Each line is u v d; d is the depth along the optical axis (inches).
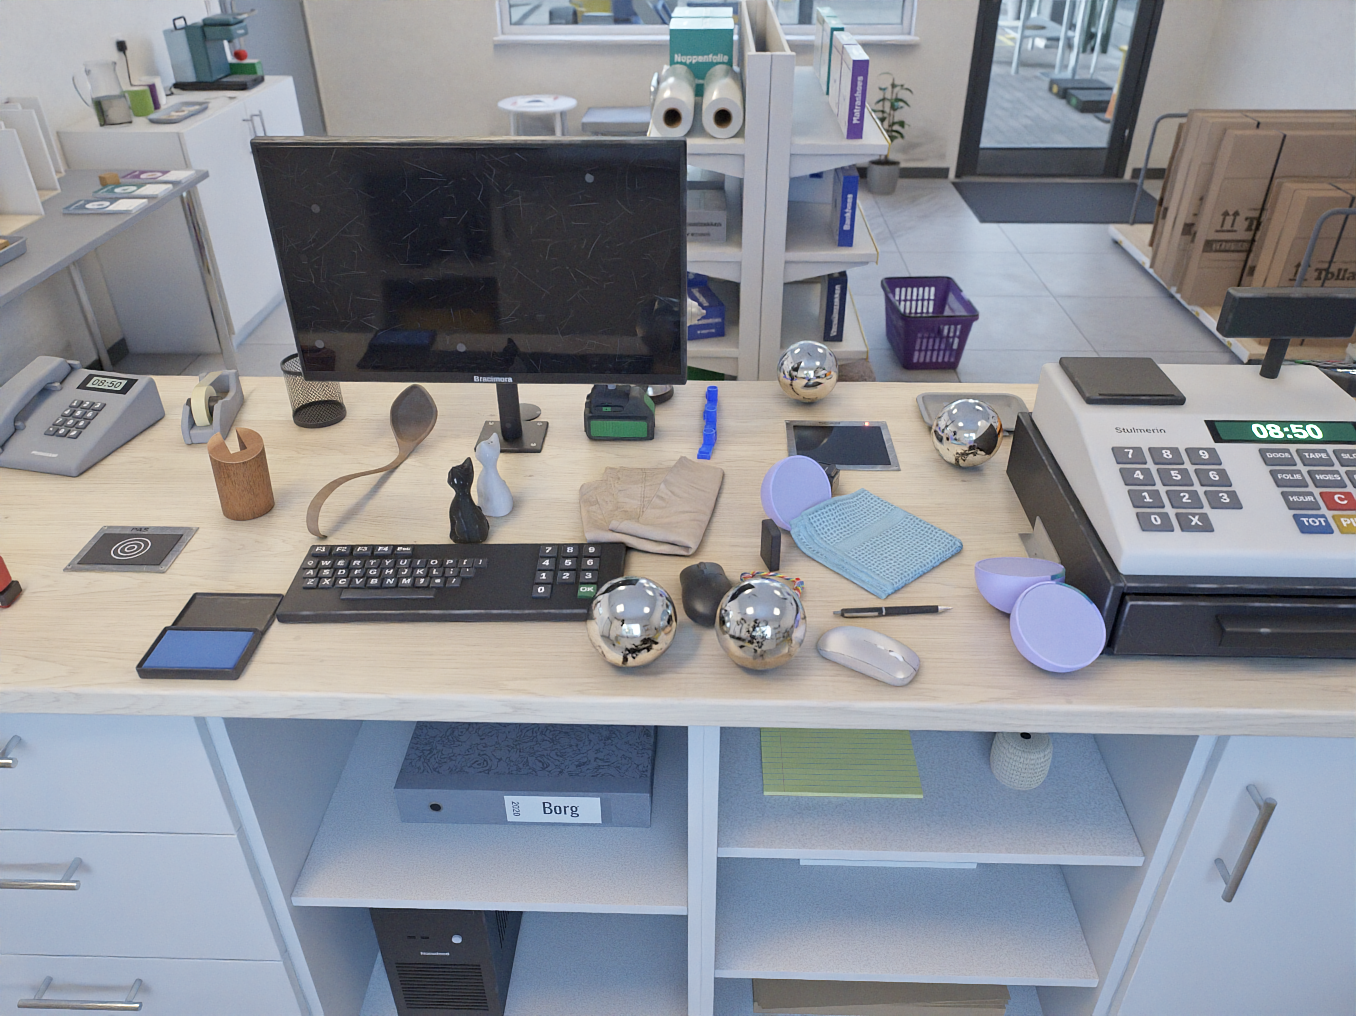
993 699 41.72
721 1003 64.47
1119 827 50.73
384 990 65.32
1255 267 154.92
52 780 46.79
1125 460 45.15
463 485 49.56
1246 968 51.80
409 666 43.59
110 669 43.51
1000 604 45.16
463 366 54.76
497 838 56.10
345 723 60.88
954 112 236.84
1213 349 159.21
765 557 49.55
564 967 66.62
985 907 58.55
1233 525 42.66
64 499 55.16
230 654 43.47
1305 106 190.23
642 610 41.28
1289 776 44.21
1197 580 42.02
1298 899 48.71
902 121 225.92
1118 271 189.44
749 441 60.32
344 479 52.90
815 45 140.13
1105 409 47.84
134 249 150.56
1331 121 158.51
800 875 60.45
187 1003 56.49
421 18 229.36
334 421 62.26
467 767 56.77
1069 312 172.45
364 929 64.77
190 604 47.05
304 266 51.96
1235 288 48.65
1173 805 46.50
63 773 46.50
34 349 137.77
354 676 43.07
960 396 64.20
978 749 55.21
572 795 55.36
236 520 53.28
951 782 53.25
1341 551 41.66
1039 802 52.09
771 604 41.23
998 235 207.85
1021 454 54.20
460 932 58.28
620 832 56.41
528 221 50.33
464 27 230.11
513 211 50.08
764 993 63.62
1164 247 174.75
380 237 51.01
